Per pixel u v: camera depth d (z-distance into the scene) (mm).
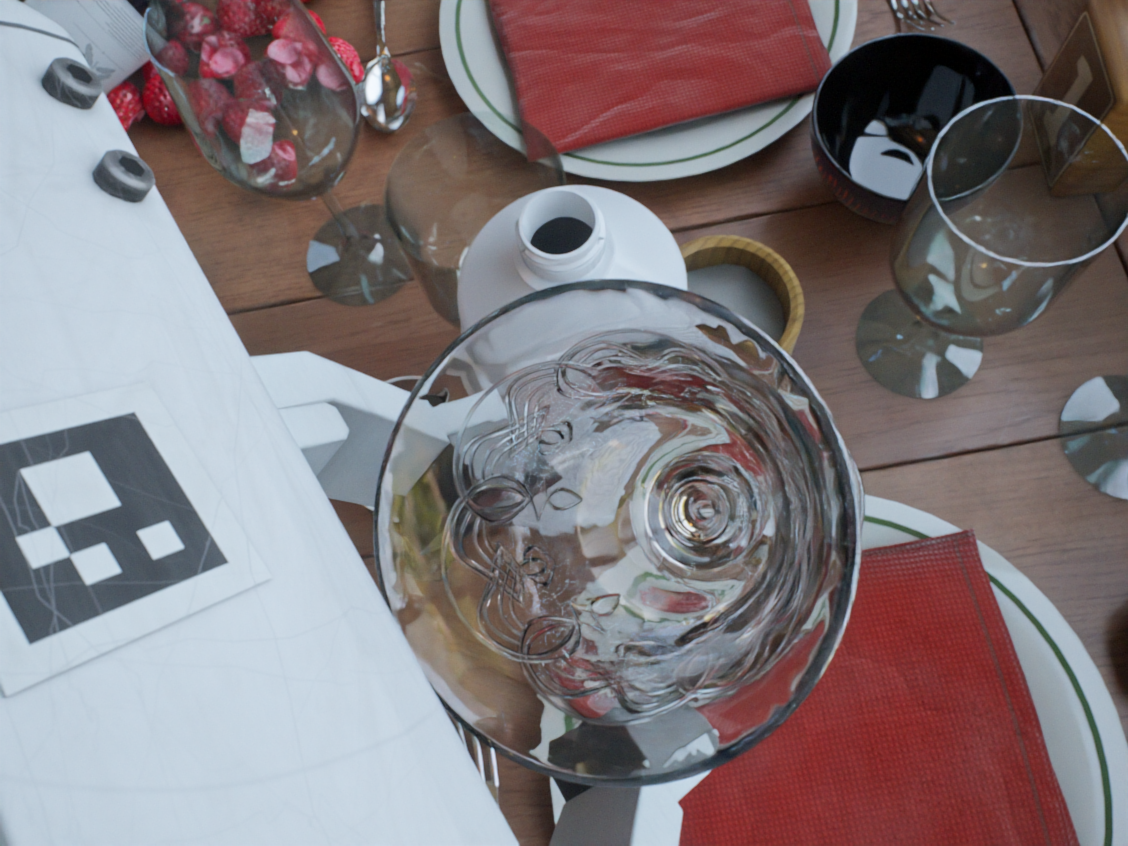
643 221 309
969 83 515
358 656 86
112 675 72
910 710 428
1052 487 486
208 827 69
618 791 112
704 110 548
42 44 110
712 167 543
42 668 69
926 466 496
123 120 606
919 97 537
